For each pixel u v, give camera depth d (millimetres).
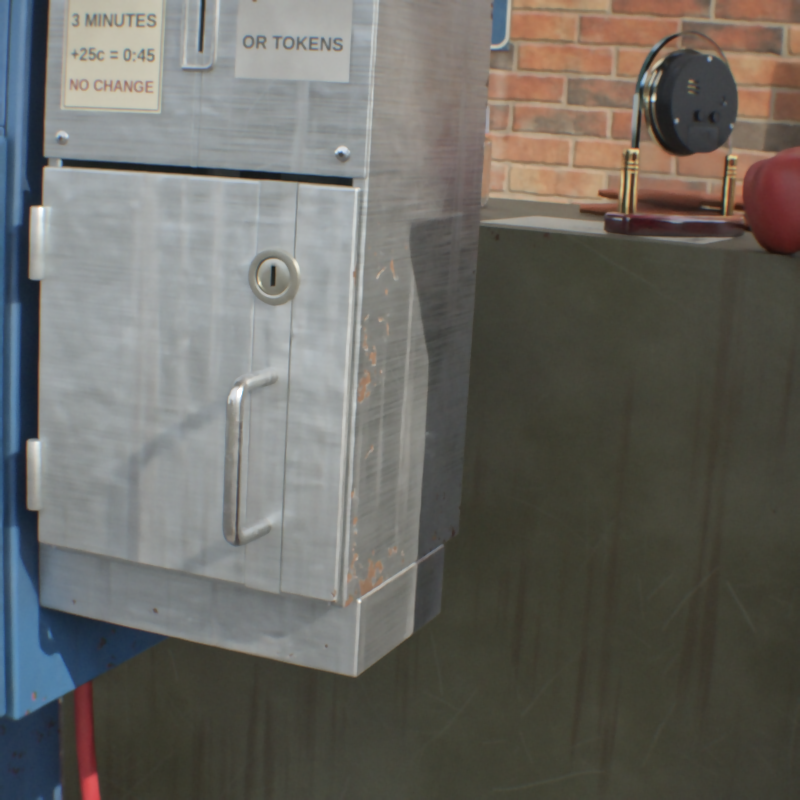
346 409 656
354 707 1214
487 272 1110
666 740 1113
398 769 1208
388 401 694
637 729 1121
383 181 655
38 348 743
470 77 737
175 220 673
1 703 755
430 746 1193
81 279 698
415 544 751
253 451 676
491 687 1163
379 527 703
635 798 1130
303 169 648
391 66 647
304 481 669
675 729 1109
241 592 718
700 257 1046
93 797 965
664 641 1101
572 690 1137
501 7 3618
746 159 3451
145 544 708
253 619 718
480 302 1116
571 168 3621
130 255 685
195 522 695
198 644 1264
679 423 1071
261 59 647
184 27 657
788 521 1051
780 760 1080
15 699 761
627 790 1132
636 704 1118
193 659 1269
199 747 1282
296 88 643
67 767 1345
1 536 740
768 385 1041
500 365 1118
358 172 638
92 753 960
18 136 705
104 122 683
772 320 1033
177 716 1286
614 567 1108
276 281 657
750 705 1083
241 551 687
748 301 1037
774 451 1047
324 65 635
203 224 668
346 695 1215
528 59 3617
